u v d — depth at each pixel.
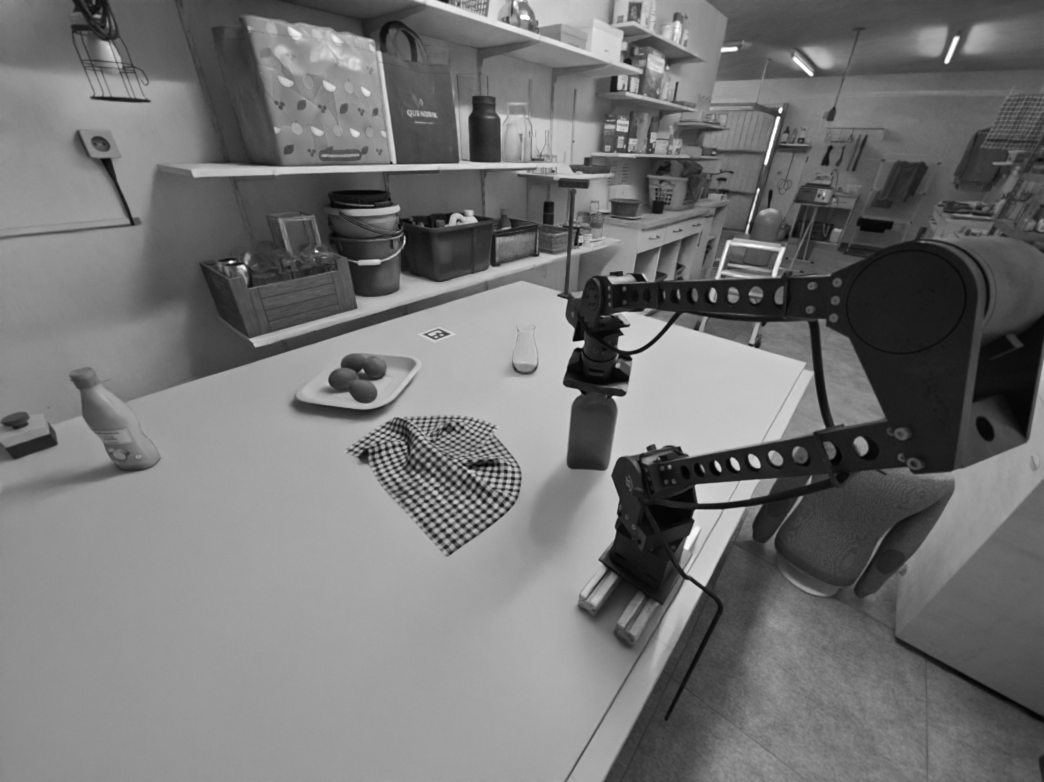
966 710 1.114
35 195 1.078
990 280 0.197
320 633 0.549
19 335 1.143
